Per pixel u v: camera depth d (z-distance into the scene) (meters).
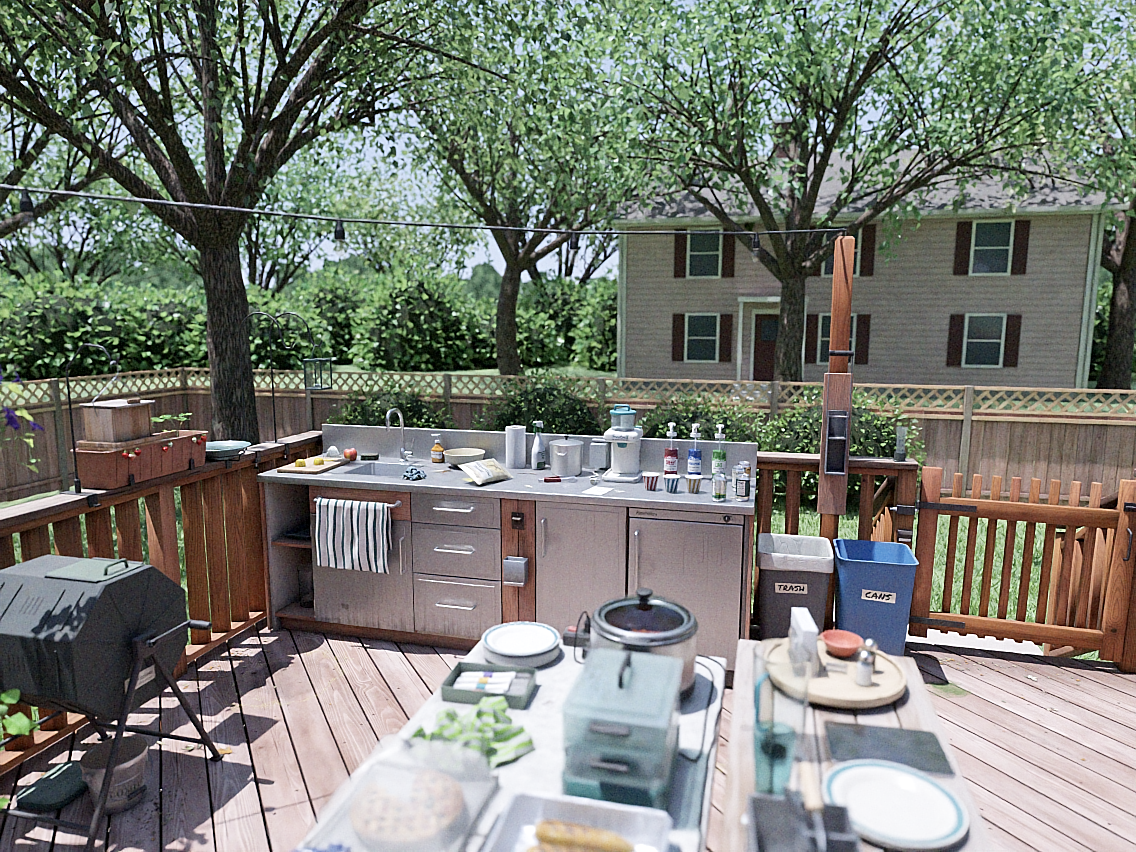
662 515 3.524
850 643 2.074
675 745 1.639
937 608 6.082
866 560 3.900
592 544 3.628
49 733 3.023
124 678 2.585
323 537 3.931
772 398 9.799
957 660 3.873
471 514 3.769
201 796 2.763
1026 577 3.819
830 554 3.673
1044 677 3.693
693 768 1.694
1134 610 3.698
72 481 10.247
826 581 3.652
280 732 3.188
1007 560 3.834
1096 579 4.105
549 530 3.674
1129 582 3.654
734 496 3.582
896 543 3.855
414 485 3.810
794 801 1.281
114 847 2.497
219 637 3.930
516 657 2.150
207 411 12.104
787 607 3.716
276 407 11.770
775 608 3.732
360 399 11.371
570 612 3.708
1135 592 3.686
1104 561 3.989
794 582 3.683
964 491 9.369
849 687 1.871
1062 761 2.995
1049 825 2.620
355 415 10.738
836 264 3.820
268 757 3.009
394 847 1.379
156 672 2.723
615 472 4.030
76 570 2.611
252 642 4.065
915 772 1.536
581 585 3.673
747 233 3.556
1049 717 3.324
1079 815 2.670
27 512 2.844
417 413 10.704
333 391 11.459
